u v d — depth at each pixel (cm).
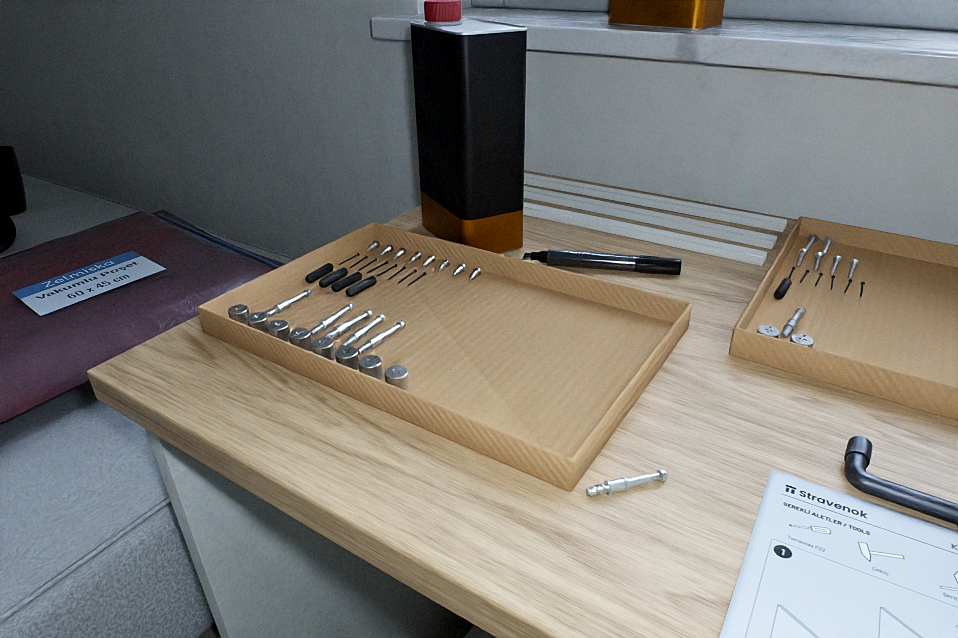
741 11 72.7
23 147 163.2
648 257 55.1
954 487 33.3
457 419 36.0
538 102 78.5
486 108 52.4
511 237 59.3
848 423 38.0
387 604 82.9
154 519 60.0
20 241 114.3
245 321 48.0
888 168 61.1
